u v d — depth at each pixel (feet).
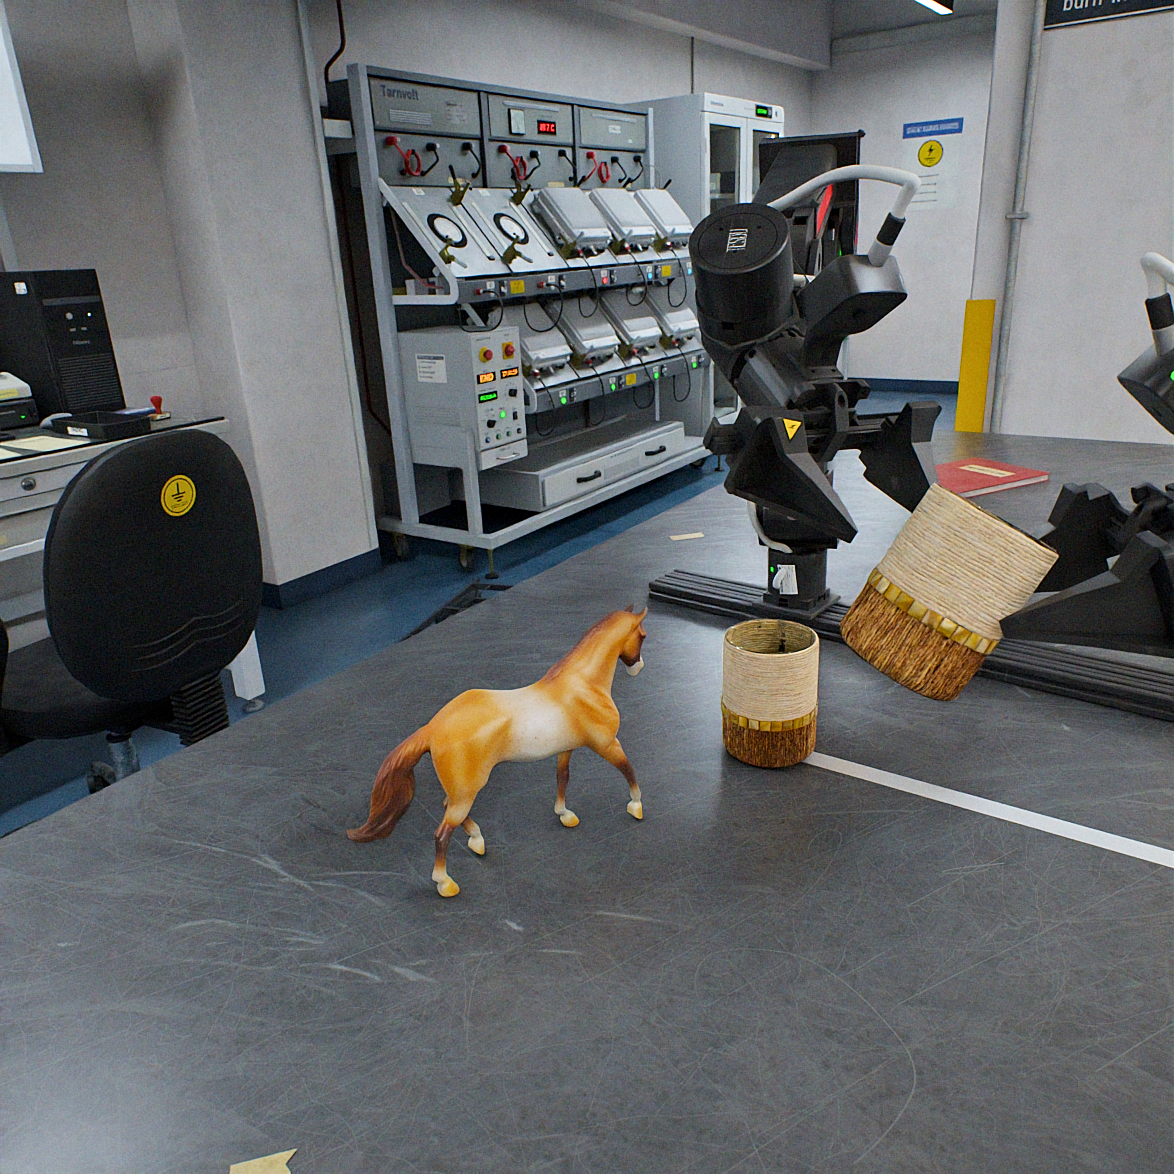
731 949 1.844
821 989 1.738
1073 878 1.999
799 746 2.433
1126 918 1.880
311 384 11.438
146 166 10.224
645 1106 1.523
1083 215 5.678
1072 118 5.563
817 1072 1.570
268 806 2.397
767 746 2.420
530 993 1.761
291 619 11.302
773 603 3.298
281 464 11.261
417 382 12.170
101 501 5.262
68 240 9.688
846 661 3.039
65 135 9.517
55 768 8.230
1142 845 2.091
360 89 11.054
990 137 5.823
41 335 8.152
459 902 2.013
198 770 2.582
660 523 4.592
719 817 2.260
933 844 2.127
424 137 12.093
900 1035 1.633
